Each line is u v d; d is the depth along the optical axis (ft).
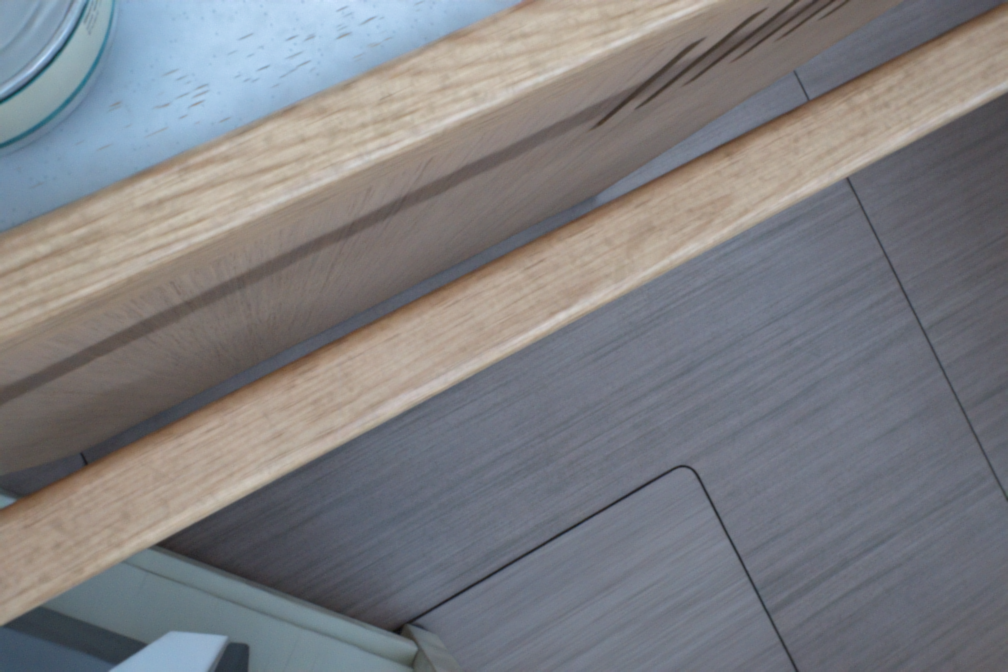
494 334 1.126
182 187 0.795
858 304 4.267
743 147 1.206
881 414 4.255
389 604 3.783
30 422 1.597
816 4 1.385
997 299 4.407
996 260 4.419
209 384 3.342
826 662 4.130
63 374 1.226
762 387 4.152
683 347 4.092
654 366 4.061
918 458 4.277
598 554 3.962
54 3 0.738
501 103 0.862
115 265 0.781
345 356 1.090
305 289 1.728
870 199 4.311
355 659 3.267
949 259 4.371
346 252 1.478
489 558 3.872
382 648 3.325
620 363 4.032
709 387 4.104
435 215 1.602
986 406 4.361
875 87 1.245
